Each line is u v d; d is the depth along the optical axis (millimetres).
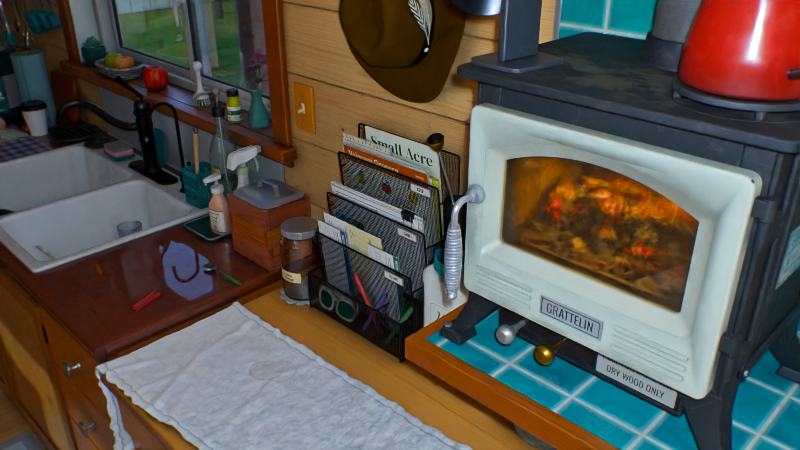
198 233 1872
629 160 708
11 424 2556
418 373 1427
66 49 2684
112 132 2616
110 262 1761
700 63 658
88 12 2584
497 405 918
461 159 1402
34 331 1932
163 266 1742
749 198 635
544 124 768
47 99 2676
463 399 1356
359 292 1571
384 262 1437
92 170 2479
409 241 1430
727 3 632
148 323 1520
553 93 742
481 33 1268
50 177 2462
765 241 644
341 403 1339
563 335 846
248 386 1383
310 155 1767
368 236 1441
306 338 1536
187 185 2024
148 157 2217
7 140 2558
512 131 801
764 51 620
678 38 799
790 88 629
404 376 1419
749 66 627
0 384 2582
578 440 834
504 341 914
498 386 920
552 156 786
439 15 1302
